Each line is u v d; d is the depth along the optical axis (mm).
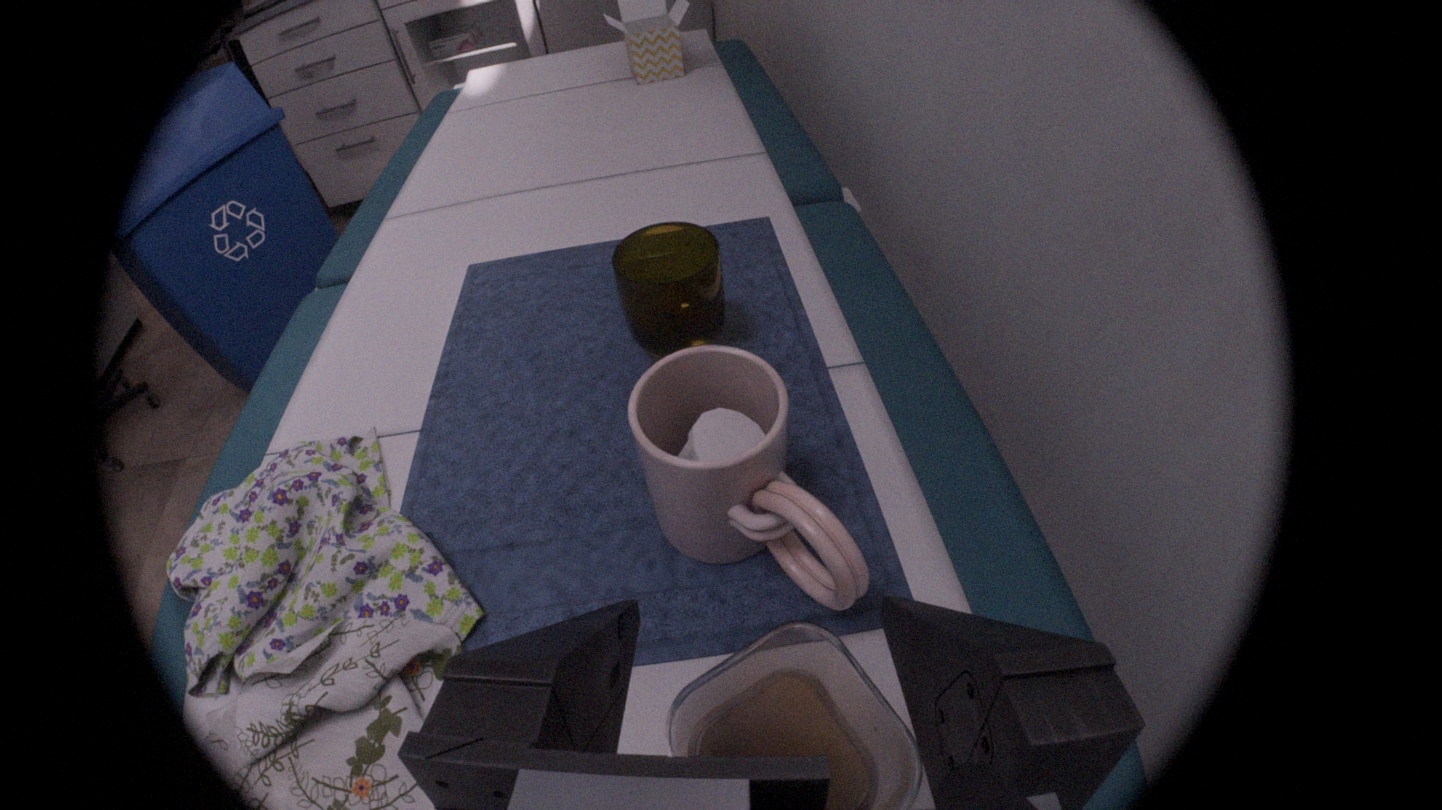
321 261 1381
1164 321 259
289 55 1614
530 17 1693
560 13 1677
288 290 1318
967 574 287
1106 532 327
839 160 759
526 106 841
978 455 335
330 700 242
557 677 106
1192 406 247
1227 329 217
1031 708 90
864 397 376
